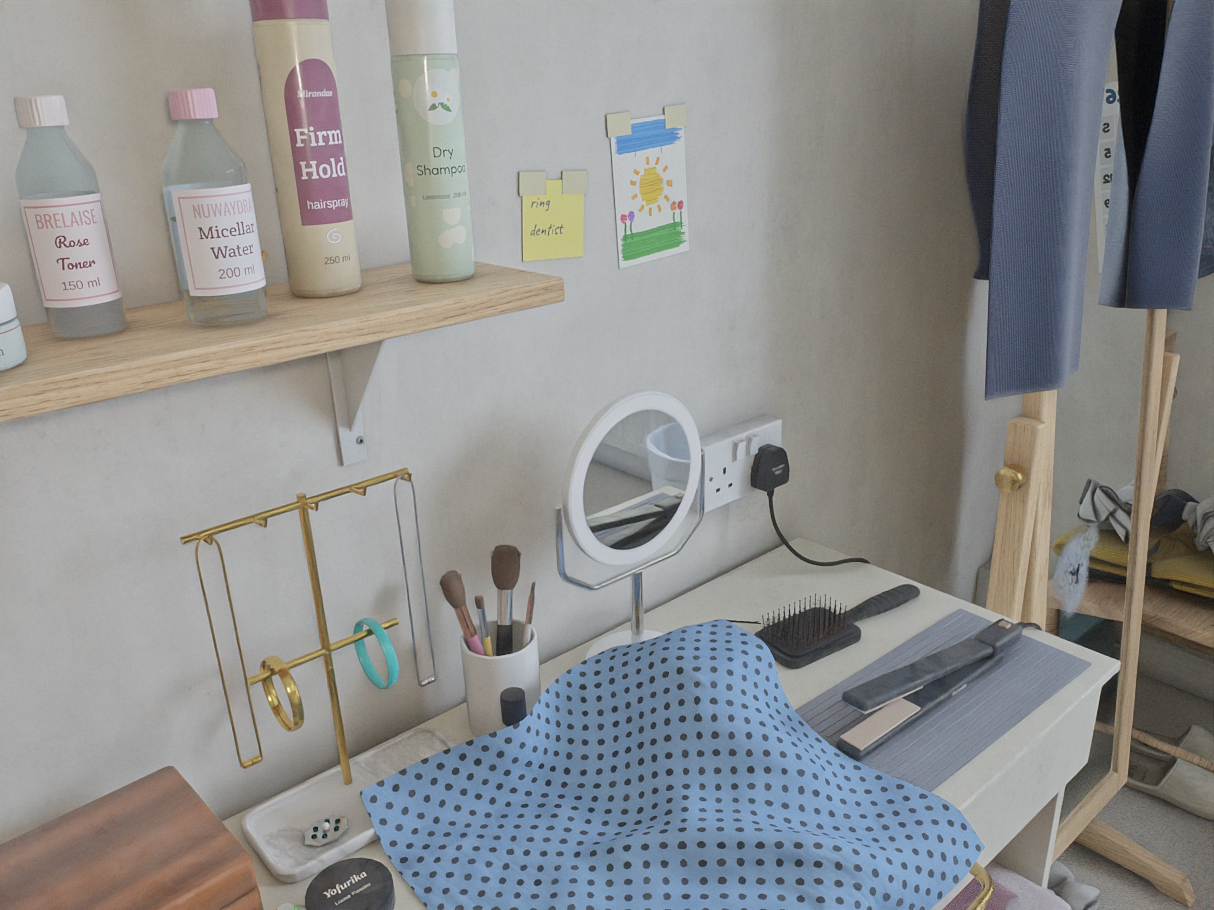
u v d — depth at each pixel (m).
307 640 0.890
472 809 0.857
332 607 0.899
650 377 1.101
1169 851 1.775
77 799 0.784
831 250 1.263
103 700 0.778
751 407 1.235
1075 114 1.109
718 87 1.057
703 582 1.261
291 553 0.857
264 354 0.620
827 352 1.314
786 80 1.125
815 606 1.113
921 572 1.657
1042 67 1.072
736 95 1.078
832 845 0.777
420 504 0.936
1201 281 1.996
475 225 0.897
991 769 0.889
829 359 1.321
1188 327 2.038
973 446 1.668
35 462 0.701
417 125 0.714
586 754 0.907
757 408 1.244
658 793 0.848
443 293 0.722
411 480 0.836
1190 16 1.231
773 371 1.247
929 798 0.850
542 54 0.898
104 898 0.649
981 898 0.858
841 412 1.373
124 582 0.766
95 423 0.722
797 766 0.848
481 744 0.853
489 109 0.876
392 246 0.847
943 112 1.354
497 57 0.868
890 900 0.768
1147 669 2.287
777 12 1.088
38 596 0.725
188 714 0.830
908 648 1.075
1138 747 2.026
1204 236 1.787
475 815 0.853
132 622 0.778
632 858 0.786
